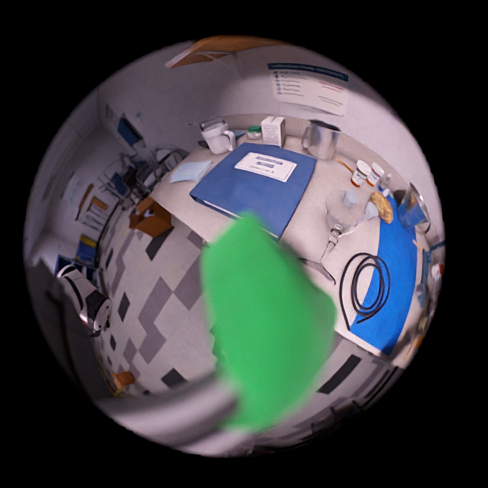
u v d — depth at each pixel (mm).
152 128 752
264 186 251
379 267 140
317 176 267
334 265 195
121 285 1568
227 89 244
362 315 131
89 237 2204
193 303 1157
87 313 76
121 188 2452
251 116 366
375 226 177
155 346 1073
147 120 614
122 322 1330
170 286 1288
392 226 148
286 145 342
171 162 1452
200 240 1370
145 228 1367
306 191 261
